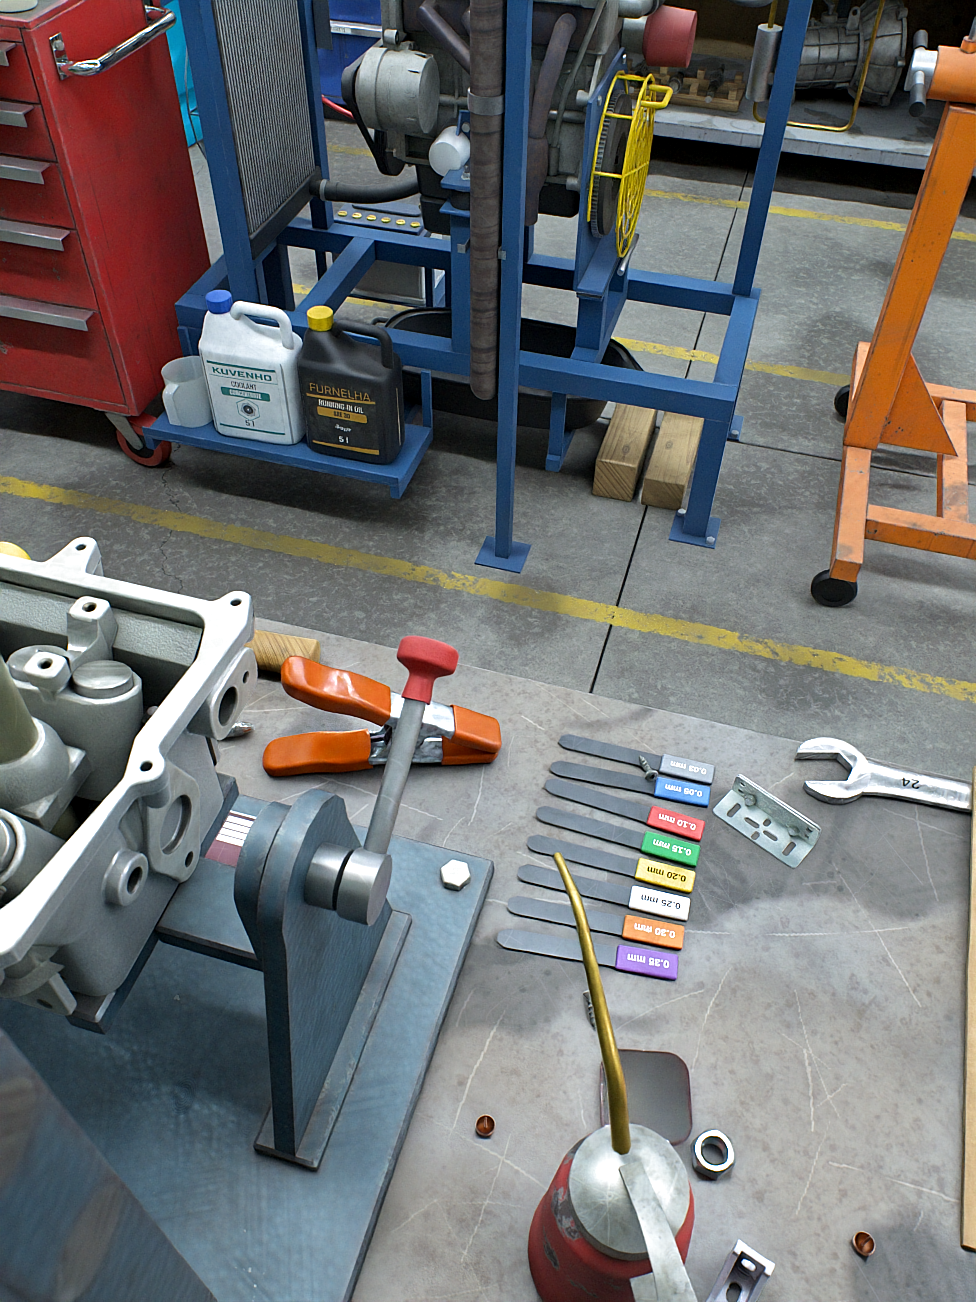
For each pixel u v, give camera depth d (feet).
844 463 7.170
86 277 6.705
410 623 6.819
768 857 2.259
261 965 1.660
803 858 2.257
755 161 11.742
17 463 7.892
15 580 1.727
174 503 7.602
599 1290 1.503
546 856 2.253
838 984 2.066
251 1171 1.784
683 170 11.556
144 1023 1.954
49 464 7.889
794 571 7.204
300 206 7.486
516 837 2.285
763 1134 1.873
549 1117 1.888
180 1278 0.981
